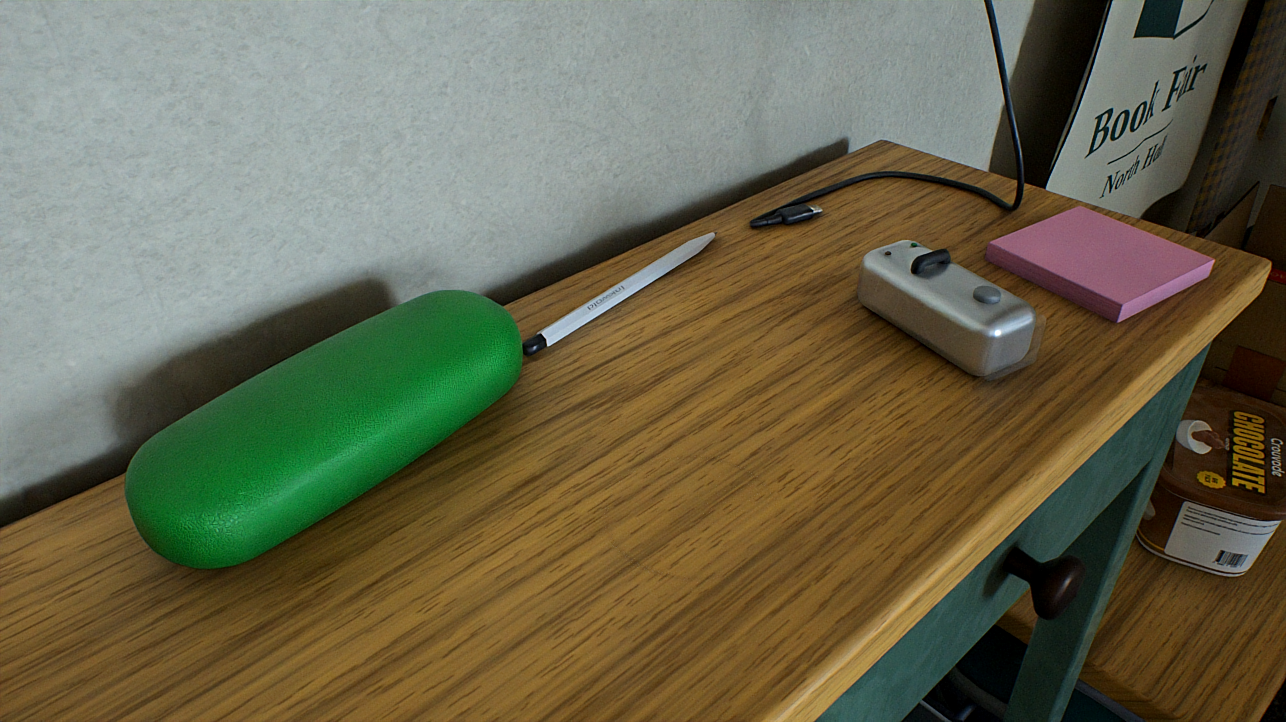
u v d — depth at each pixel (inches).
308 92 14.40
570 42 17.42
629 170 19.88
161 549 11.74
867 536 12.51
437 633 11.30
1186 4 32.31
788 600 11.62
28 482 13.94
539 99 17.48
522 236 18.59
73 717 10.43
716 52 20.21
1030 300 17.49
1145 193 37.89
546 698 10.52
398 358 13.60
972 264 18.68
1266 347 39.19
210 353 15.07
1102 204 34.48
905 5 24.31
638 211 20.60
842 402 14.98
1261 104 42.46
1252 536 30.64
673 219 21.52
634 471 13.69
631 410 14.92
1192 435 32.92
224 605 11.73
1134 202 37.16
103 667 10.99
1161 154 37.51
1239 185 55.30
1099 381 15.32
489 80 16.55
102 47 12.25
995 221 20.26
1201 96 37.78
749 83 21.37
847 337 16.56
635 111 19.29
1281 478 30.98
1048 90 32.24
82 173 12.71
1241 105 40.59
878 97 25.23
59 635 11.39
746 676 10.71
